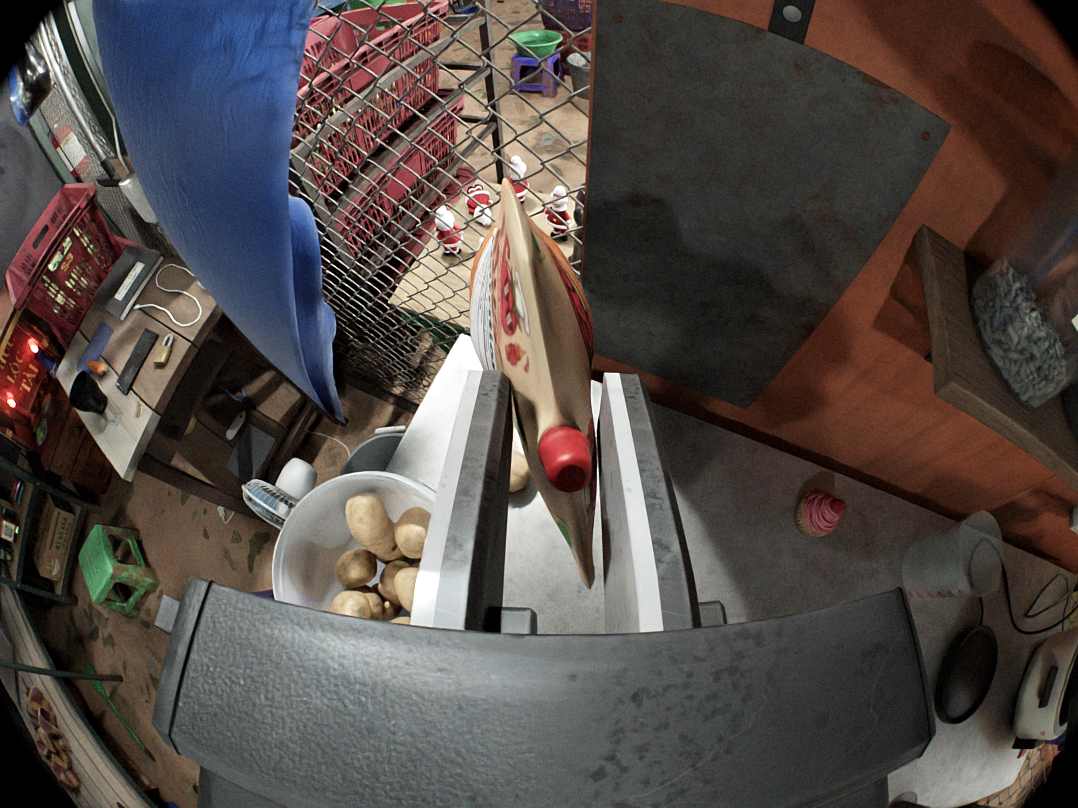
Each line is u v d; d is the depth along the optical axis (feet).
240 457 3.873
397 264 4.235
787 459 1.851
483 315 0.459
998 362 0.582
